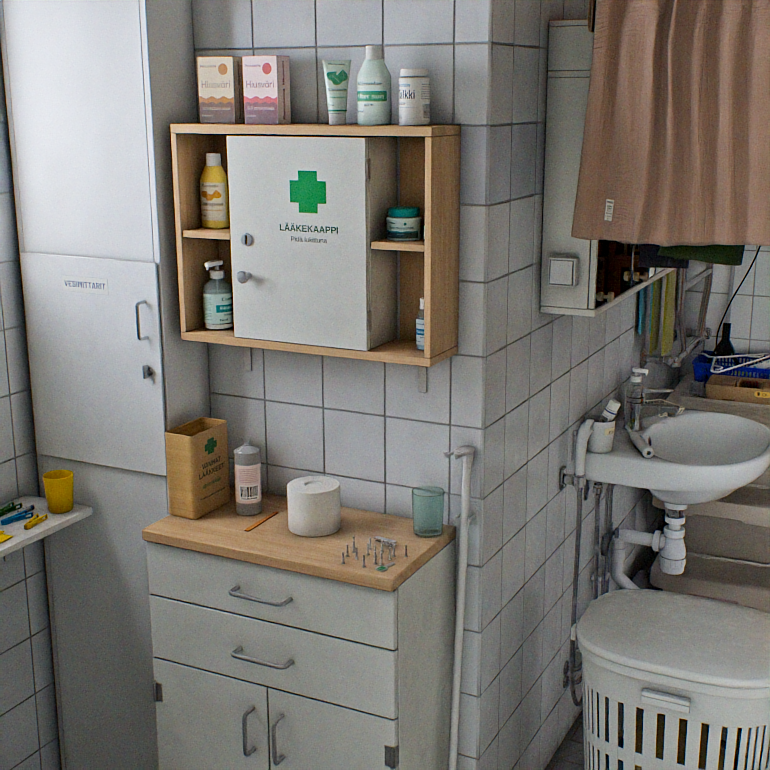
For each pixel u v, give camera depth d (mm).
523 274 2460
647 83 2140
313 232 2262
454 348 2310
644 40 2137
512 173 2333
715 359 3991
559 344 2746
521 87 2326
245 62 2305
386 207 2277
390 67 2260
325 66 2238
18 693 2770
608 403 2972
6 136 2545
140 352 2495
